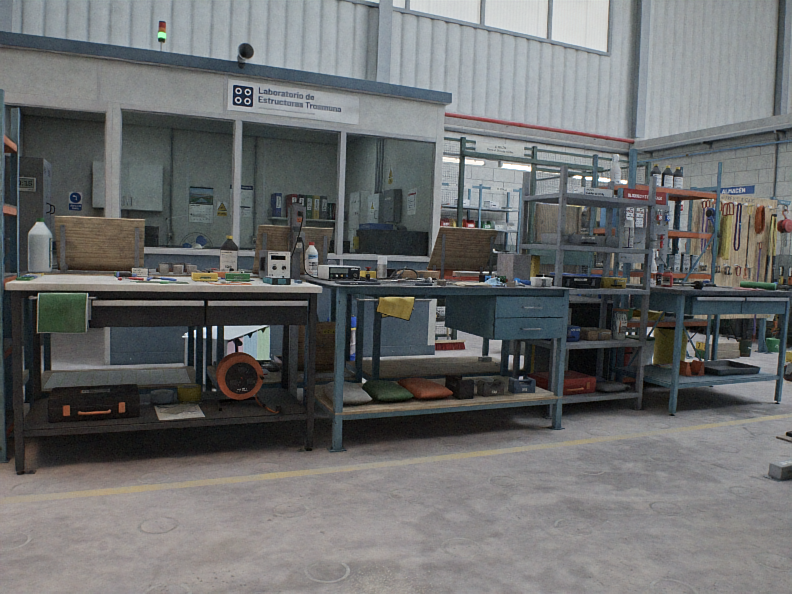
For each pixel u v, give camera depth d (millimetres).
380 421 3752
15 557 1940
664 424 3894
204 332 4656
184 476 2727
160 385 3540
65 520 2229
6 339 3064
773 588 1925
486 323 3542
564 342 3679
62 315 2574
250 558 2033
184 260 5229
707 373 4533
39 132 7203
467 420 3847
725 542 2253
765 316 7162
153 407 3108
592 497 2667
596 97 10567
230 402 3278
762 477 2959
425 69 9234
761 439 3612
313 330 3104
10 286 2543
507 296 3480
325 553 2091
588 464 3097
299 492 2611
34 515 2252
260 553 2070
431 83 9313
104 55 4798
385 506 2504
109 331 5039
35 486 2518
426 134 6005
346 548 2134
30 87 4656
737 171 8813
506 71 9783
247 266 5443
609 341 4190
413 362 4609
